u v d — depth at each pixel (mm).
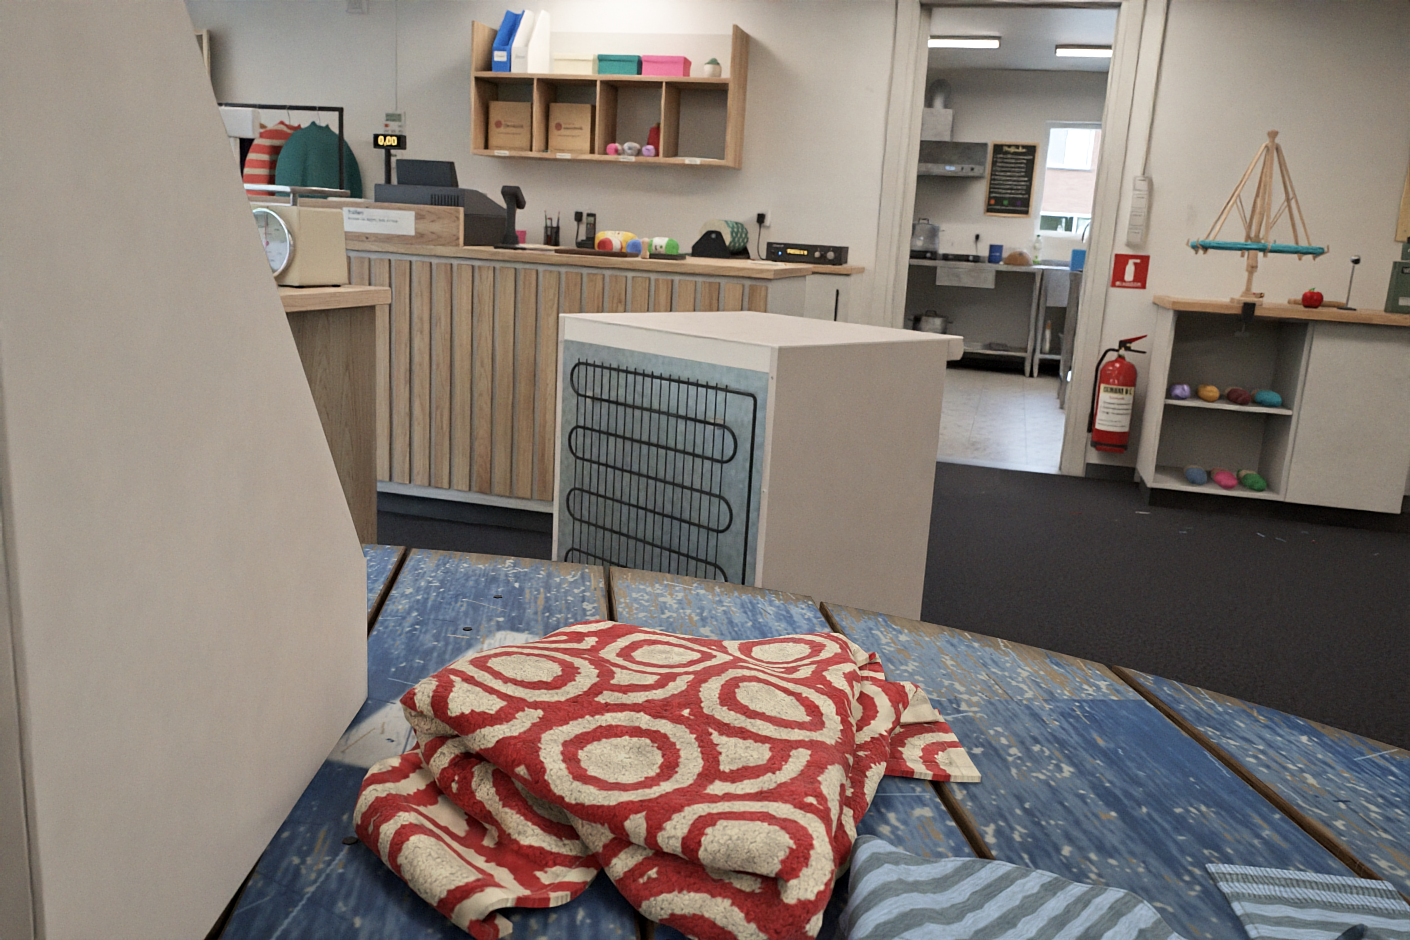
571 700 504
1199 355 4926
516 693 496
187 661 366
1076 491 4911
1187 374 4953
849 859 448
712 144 5393
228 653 401
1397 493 4397
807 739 486
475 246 3815
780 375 1725
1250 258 4353
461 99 5684
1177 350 4945
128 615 324
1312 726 632
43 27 267
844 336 1943
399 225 3619
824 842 410
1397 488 4393
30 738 278
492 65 5337
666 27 5351
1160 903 451
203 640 378
